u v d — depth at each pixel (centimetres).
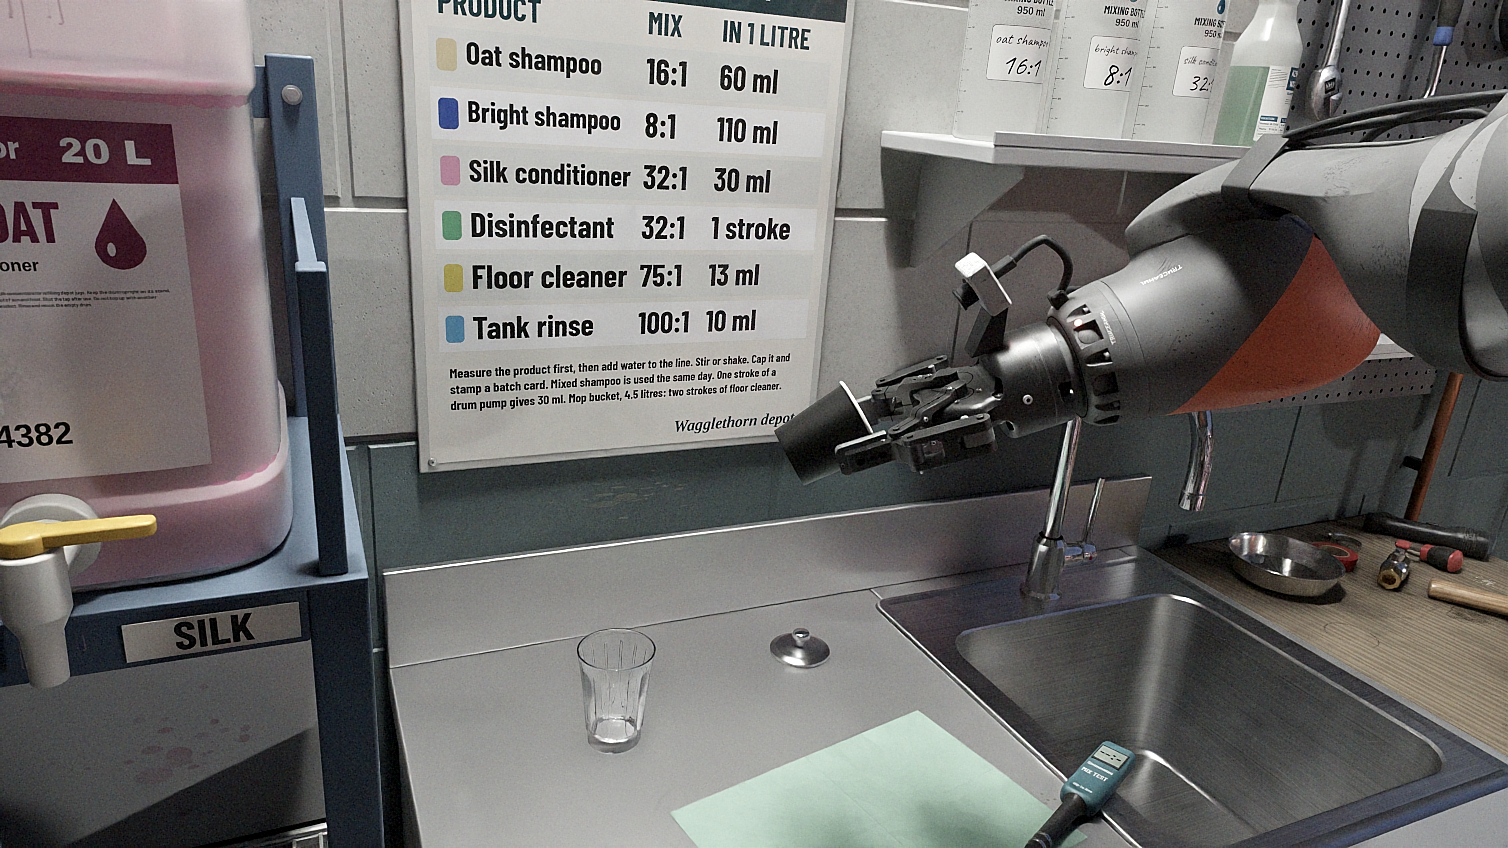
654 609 112.8
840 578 123.0
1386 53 131.9
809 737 95.9
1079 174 120.1
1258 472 154.0
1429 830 90.0
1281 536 146.6
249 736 94.1
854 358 115.1
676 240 100.2
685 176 98.4
